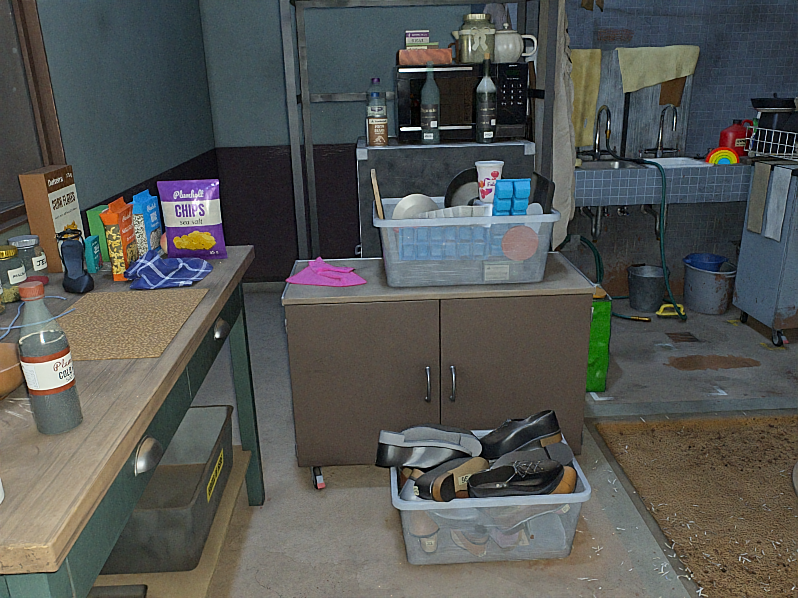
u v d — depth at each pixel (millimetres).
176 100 3421
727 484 2404
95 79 2422
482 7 3444
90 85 2376
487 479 1942
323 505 2278
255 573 1974
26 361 945
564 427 2300
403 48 4081
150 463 1140
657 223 3904
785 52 3816
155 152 3060
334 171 4296
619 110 3860
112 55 2590
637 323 3821
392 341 2169
